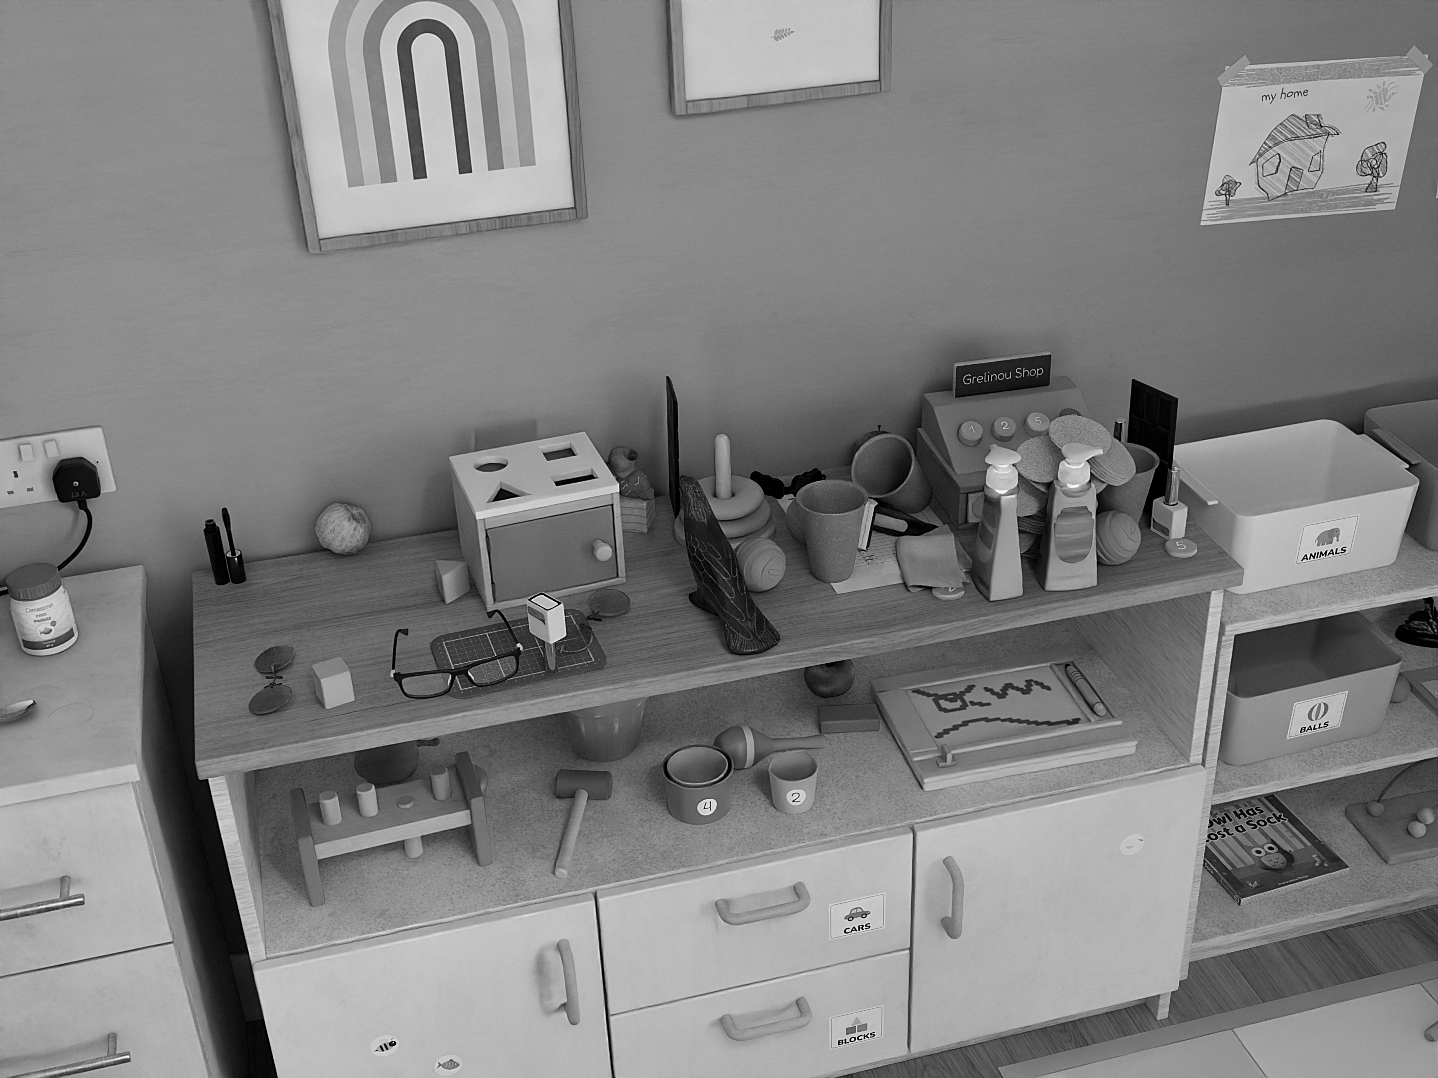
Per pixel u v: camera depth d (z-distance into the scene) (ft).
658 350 7.106
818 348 7.299
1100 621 7.852
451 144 6.415
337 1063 6.693
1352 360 8.076
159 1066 6.433
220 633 6.541
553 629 6.062
